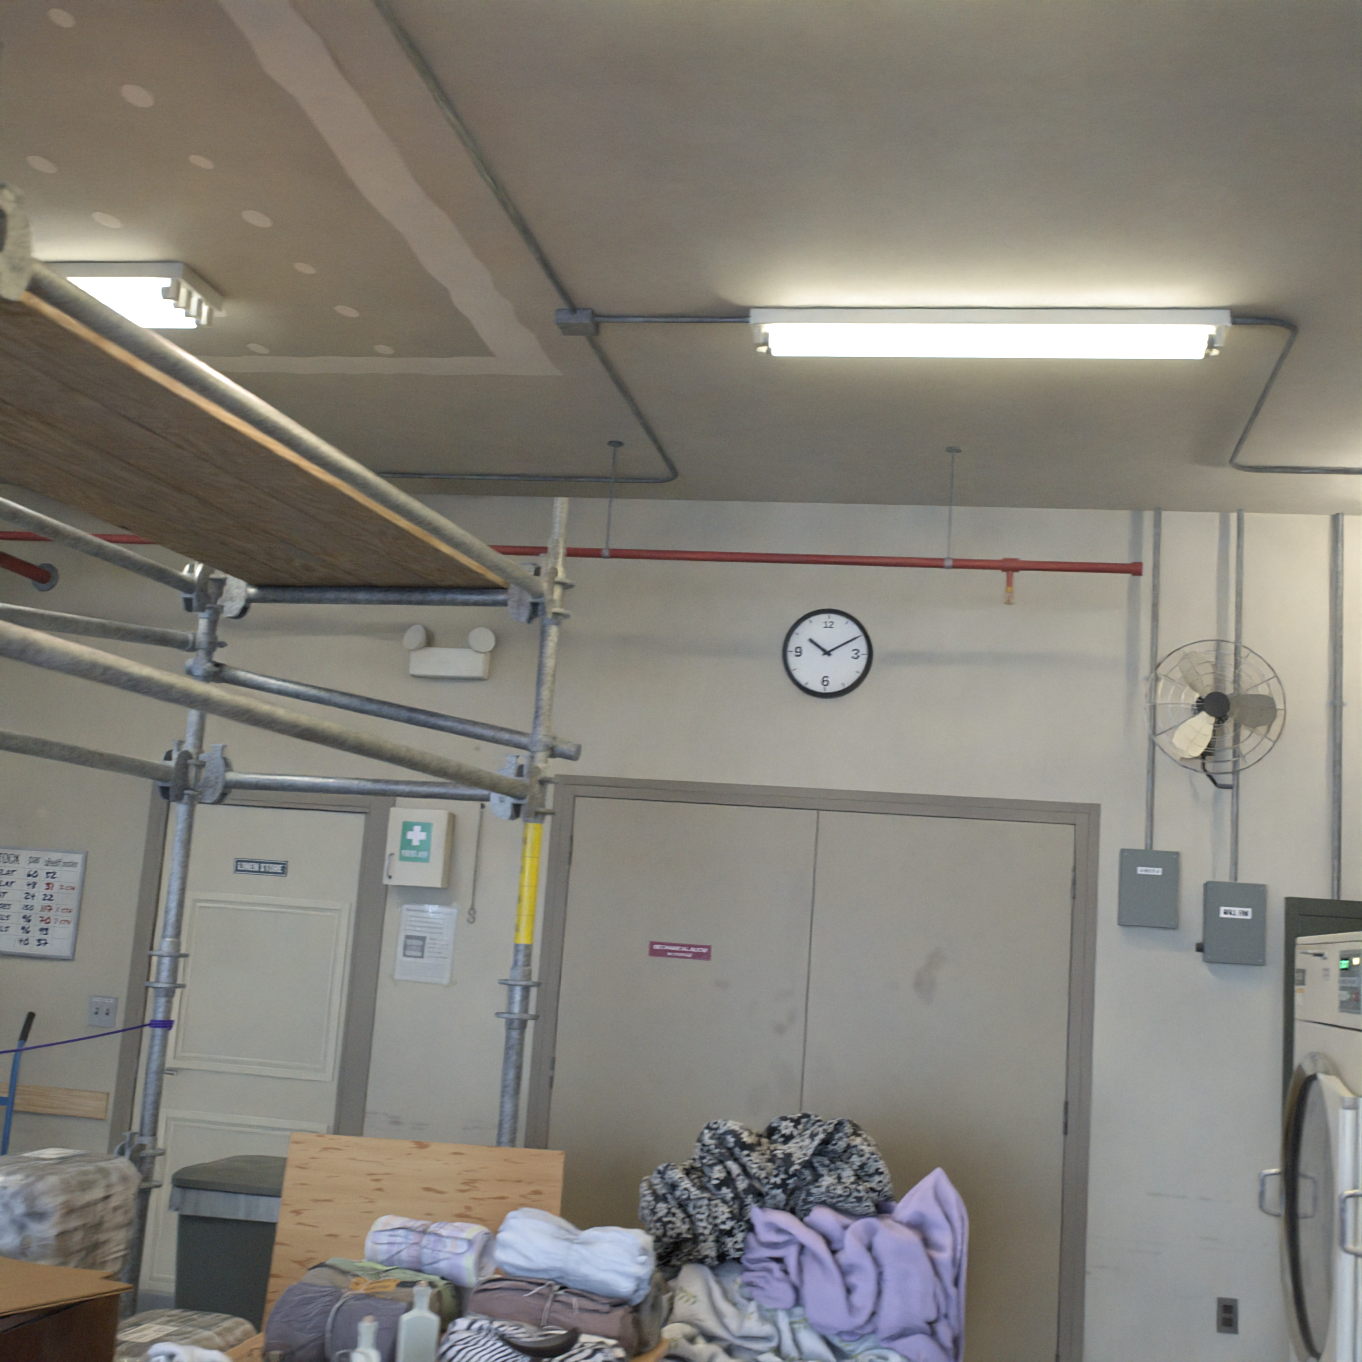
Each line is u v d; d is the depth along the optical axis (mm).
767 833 6169
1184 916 5873
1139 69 3158
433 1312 3385
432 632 6540
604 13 3100
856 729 6186
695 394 5206
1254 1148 5706
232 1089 6376
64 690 6774
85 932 6581
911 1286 3820
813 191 3761
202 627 4989
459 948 6308
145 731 6682
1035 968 5923
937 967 5982
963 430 5367
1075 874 5942
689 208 3894
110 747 6696
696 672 6329
